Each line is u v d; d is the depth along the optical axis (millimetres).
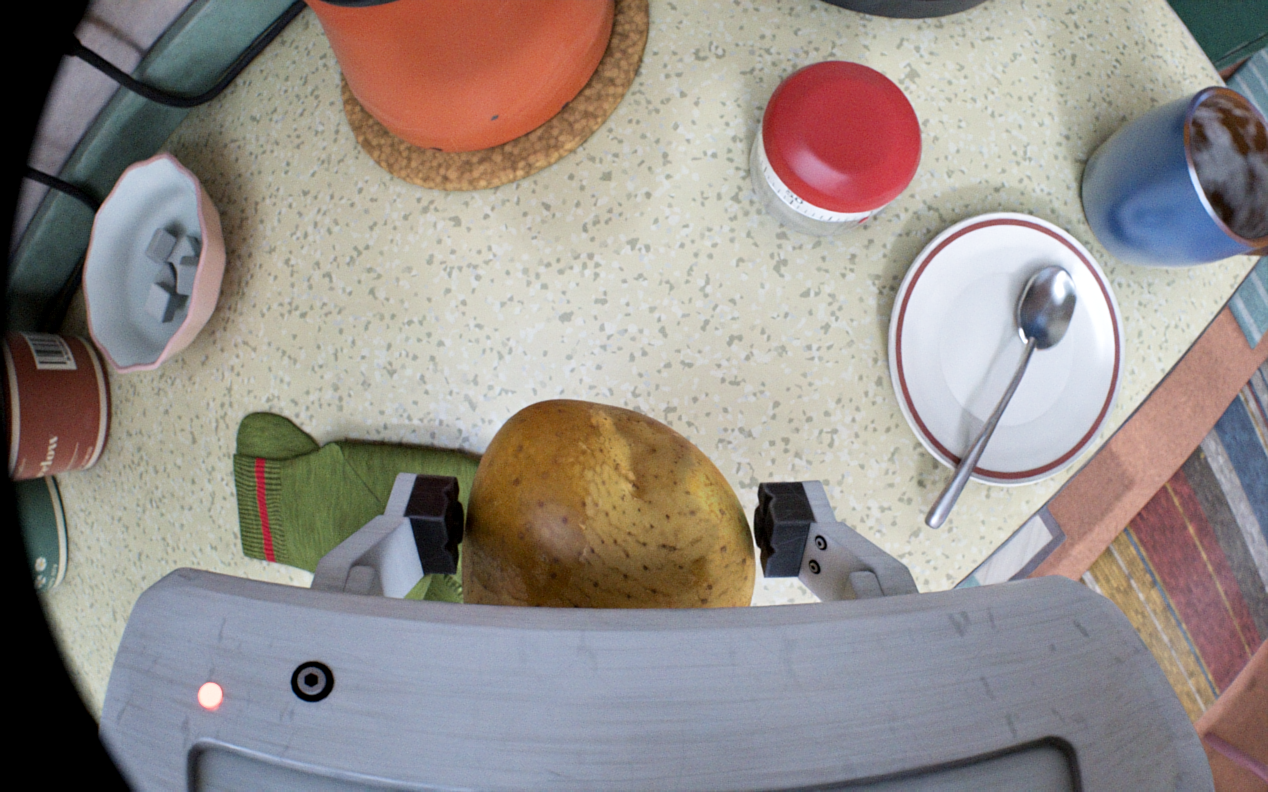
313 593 99
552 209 303
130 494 264
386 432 291
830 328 318
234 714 72
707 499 154
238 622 87
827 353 318
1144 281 342
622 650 105
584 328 304
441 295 296
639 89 309
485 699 91
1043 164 334
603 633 107
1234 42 852
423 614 102
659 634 109
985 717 101
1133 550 1303
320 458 280
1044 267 319
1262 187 269
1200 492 1330
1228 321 1352
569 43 254
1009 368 324
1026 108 334
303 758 71
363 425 289
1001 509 328
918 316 314
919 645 114
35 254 211
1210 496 1335
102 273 228
